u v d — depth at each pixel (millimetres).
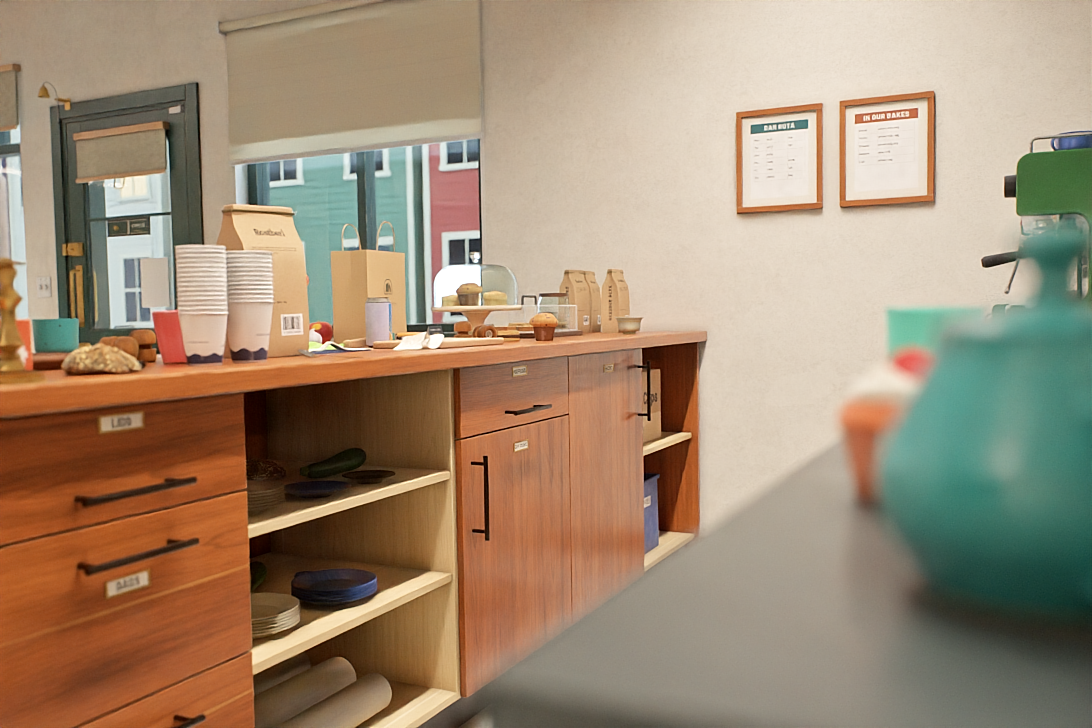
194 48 5055
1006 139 3410
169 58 5136
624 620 322
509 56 4250
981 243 3463
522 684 268
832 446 719
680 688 263
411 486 2171
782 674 272
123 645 1456
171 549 1478
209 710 1609
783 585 359
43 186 5625
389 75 4512
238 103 4923
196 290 1679
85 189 5484
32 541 1322
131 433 1465
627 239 4055
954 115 3479
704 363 3938
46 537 1343
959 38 3458
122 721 1455
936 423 320
